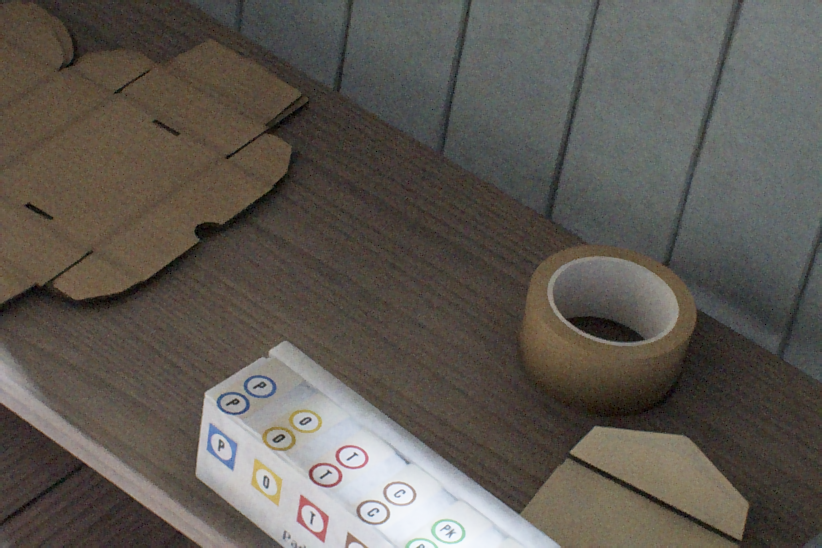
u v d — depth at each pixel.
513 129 1.643
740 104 1.509
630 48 1.545
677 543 1.394
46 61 1.652
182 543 1.563
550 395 1.479
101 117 1.614
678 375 1.489
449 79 1.660
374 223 1.583
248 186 1.580
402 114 1.705
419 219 1.593
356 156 1.635
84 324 1.472
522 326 1.492
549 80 1.601
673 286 1.501
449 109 1.678
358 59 1.707
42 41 1.668
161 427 1.415
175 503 1.374
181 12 1.733
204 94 1.649
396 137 1.657
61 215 1.532
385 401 1.457
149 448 1.401
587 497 1.412
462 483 1.315
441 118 1.682
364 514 1.289
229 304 1.504
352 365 1.477
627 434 1.438
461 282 1.550
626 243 1.624
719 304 1.596
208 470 1.375
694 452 1.428
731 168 1.537
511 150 1.653
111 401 1.425
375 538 1.291
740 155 1.527
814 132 1.482
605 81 1.571
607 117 1.584
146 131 1.609
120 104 1.627
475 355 1.500
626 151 1.586
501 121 1.646
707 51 1.506
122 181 1.566
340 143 1.643
